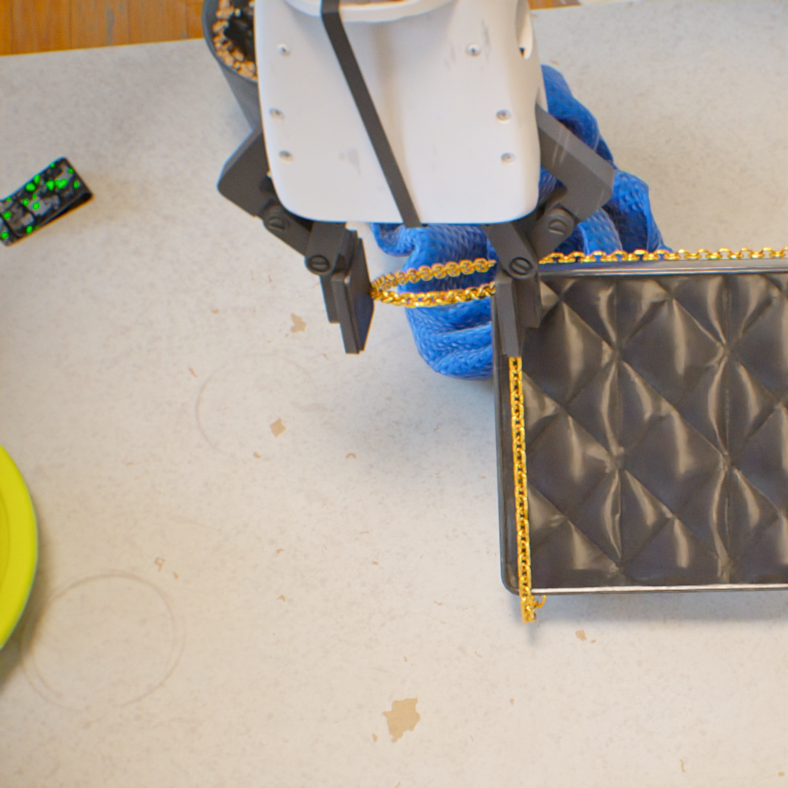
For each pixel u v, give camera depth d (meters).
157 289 0.935
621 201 0.920
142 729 0.839
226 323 0.928
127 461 0.894
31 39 2.102
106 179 0.961
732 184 0.971
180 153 0.969
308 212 0.717
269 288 0.937
